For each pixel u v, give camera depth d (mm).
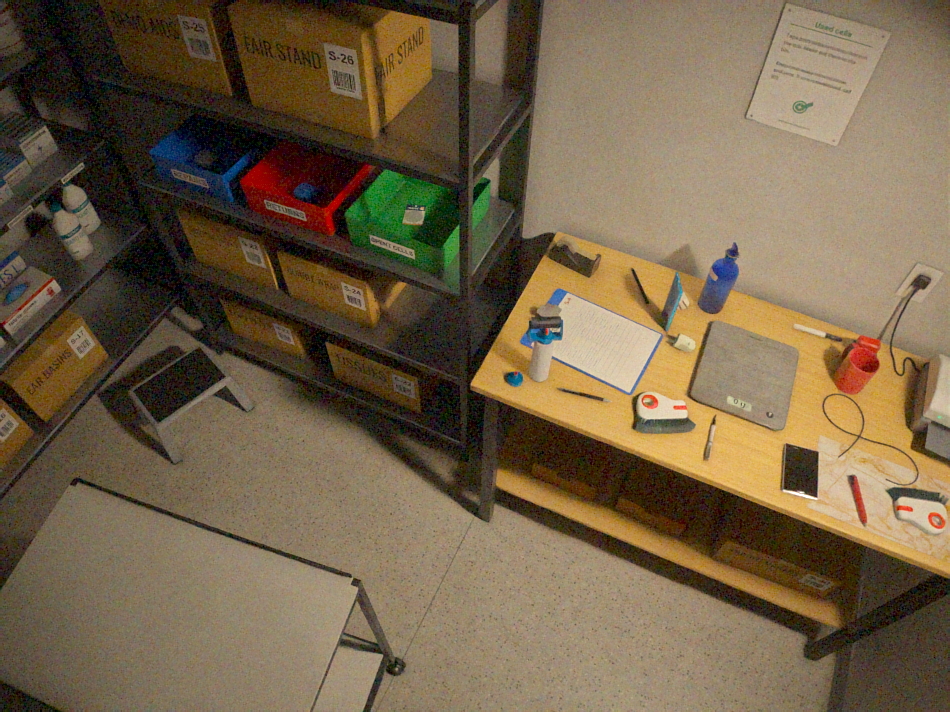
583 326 1744
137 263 3048
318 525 2347
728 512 2029
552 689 2034
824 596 1964
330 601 1335
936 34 1157
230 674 1243
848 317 1754
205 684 1230
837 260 1639
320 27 1335
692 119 1533
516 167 1880
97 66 2337
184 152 2067
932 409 1492
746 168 1565
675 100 1516
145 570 1360
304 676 1246
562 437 2178
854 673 1933
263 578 1359
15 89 2164
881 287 1636
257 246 2117
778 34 1295
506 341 1716
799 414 1595
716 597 2210
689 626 2152
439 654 2093
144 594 1330
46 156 2092
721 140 1540
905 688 1616
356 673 1871
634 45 1457
